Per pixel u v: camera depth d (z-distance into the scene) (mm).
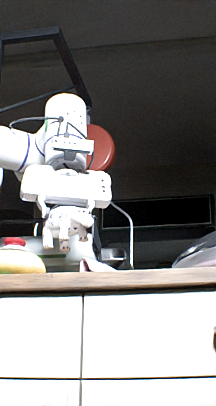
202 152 4459
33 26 3247
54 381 1128
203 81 3674
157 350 1117
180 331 1122
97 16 3171
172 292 1149
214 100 3853
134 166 4674
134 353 1122
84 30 3275
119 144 4379
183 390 1084
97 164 2451
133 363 1116
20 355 1156
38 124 4153
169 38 3321
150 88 3754
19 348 1161
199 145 4369
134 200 3854
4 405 1127
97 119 4086
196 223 3733
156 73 3614
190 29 3247
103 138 2485
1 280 1197
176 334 1121
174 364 1103
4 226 4759
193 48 3295
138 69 3583
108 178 1647
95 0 3060
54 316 1171
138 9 3116
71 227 1523
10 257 1246
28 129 4213
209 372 1087
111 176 4689
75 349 1143
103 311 1159
